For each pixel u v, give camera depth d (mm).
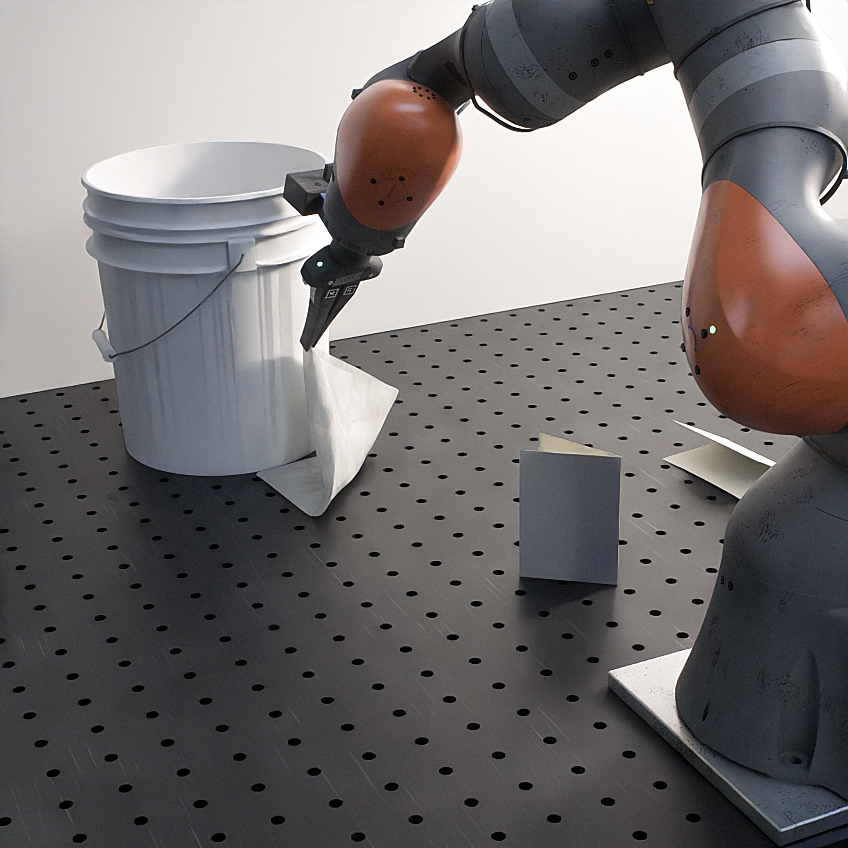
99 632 1579
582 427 2039
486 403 2124
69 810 1308
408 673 1494
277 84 2195
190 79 2140
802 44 1296
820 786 1286
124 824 1289
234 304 1835
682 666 1461
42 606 1636
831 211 2692
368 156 1581
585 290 2534
